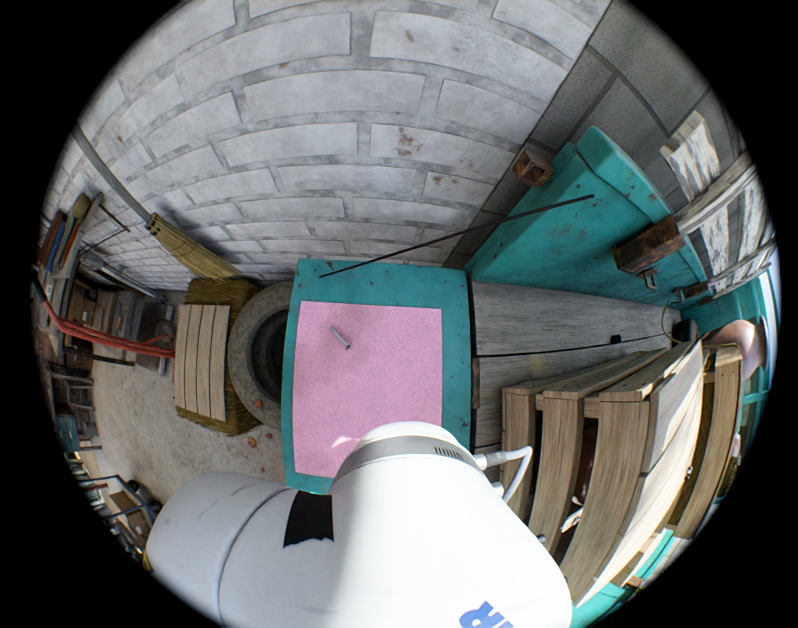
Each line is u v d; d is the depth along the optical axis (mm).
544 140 247
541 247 291
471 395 374
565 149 163
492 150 295
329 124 252
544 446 218
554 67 118
